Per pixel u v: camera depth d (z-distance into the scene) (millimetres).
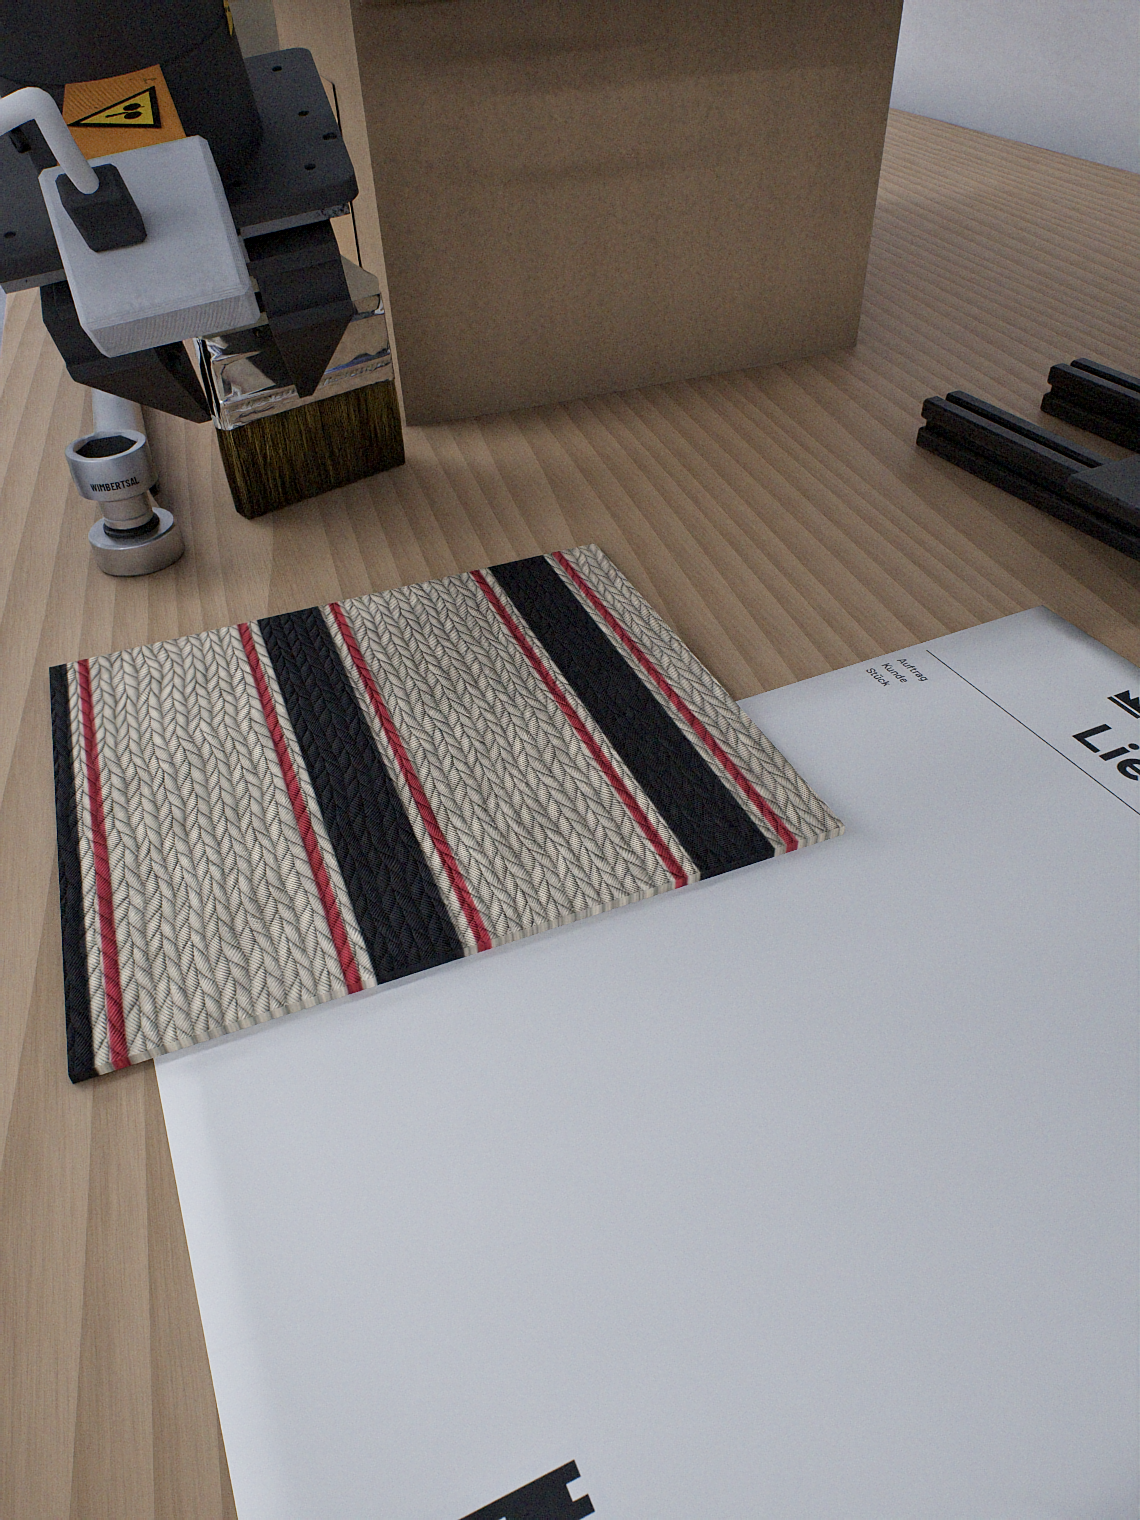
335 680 334
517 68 418
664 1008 239
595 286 480
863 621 354
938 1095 219
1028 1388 177
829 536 399
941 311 583
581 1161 211
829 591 369
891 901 260
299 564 398
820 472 440
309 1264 198
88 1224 206
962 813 283
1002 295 600
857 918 256
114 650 358
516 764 300
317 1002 242
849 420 478
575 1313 189
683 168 463
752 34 440
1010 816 281
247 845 279
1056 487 400
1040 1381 178
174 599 382
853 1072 224
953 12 971
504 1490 169
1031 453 401
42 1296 196
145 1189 211
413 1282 195
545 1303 191
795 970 245
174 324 233
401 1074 228
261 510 427
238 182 288
